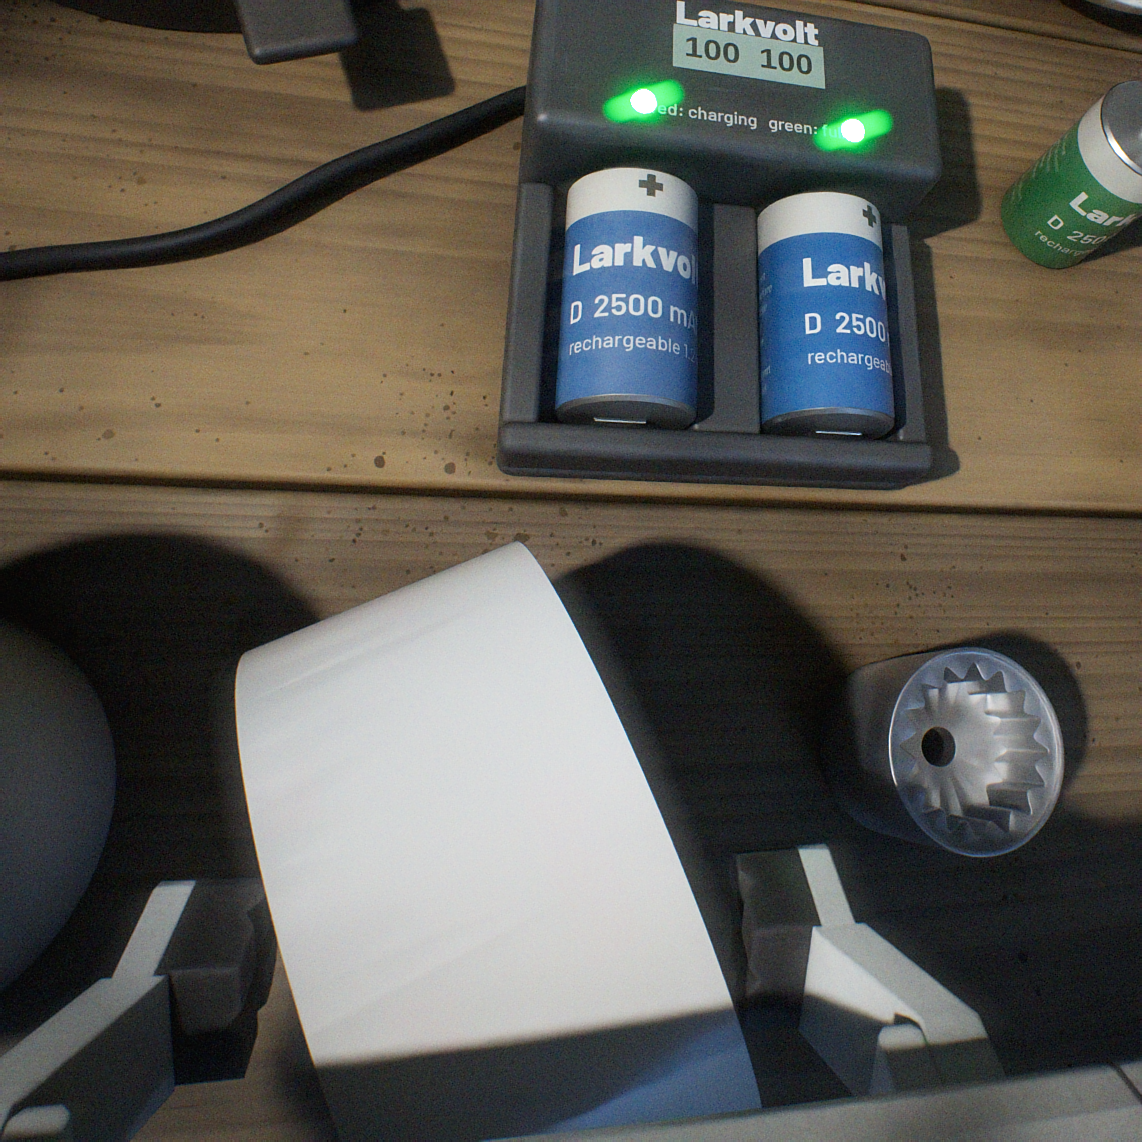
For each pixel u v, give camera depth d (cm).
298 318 25.1
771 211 26.1
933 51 34.4
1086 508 29.6
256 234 25.6
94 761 19.1
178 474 23.1
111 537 22.2
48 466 22.4
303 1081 19.6
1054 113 34.9
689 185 26.0
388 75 28.3
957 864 24.7
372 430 24.6
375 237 26.5
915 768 22.8
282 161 26.5
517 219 25.1
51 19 26.2
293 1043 19.8
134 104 26.0
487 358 26.1
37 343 23.2
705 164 25.0
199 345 24.2
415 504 24.3
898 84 26.7
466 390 25.6
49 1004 18.9
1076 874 25.4
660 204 24.2
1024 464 29.4
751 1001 13.8
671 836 23.1
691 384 23.3
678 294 23.7
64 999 19.0
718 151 24.6
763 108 25.1
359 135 27.4
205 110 26.4
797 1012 14.0
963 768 23.1
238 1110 19.1
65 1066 10.6
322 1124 19.4
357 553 23.5
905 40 27.3
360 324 25.5
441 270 26.6
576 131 23.7
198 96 26.5
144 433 23.2
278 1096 19.4
